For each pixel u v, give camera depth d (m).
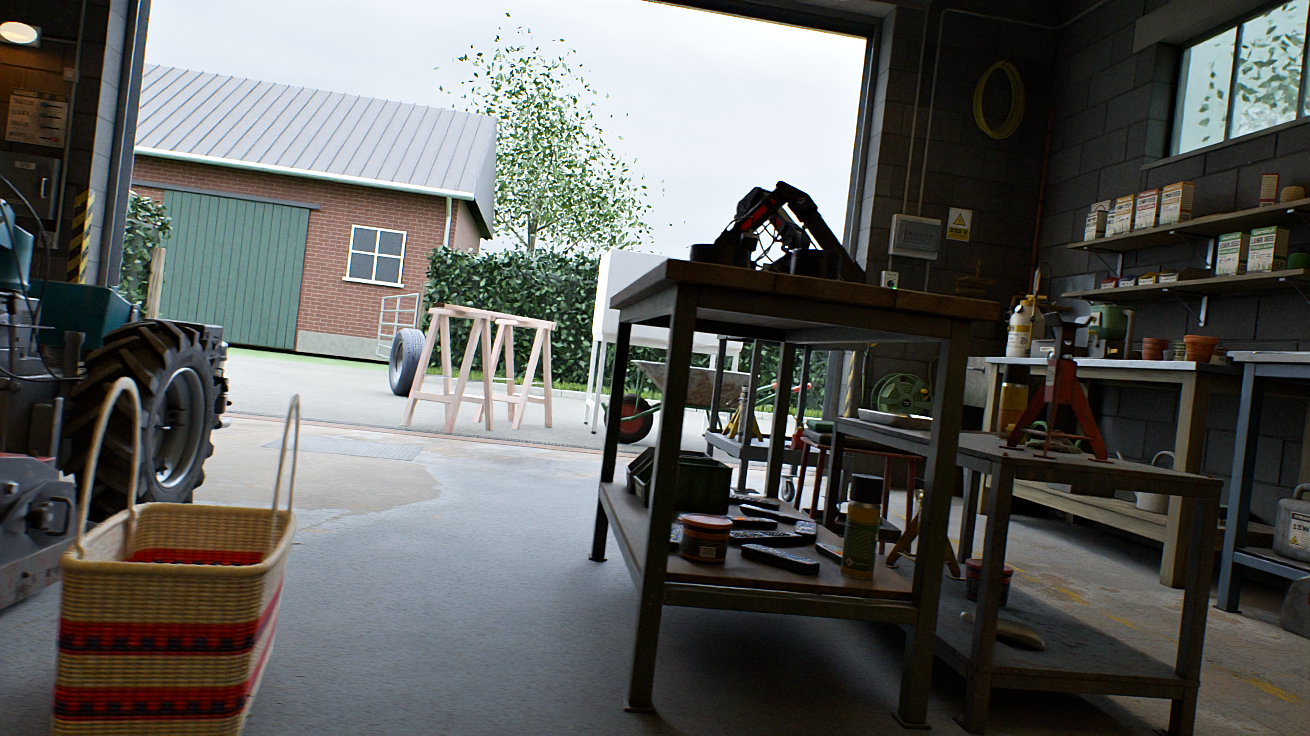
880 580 1.687
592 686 1.597
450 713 1.412
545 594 2.155
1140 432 4.316
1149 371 3.433
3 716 1.231
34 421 2.158
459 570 2.284
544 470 4.319
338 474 3.517
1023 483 4.195
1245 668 2.227
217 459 3.536
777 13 5.441
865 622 2.241
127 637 1.166
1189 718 1.641
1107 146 4.842
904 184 5.344
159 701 1.183
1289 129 3.646
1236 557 2.869
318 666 1.541
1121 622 2.565
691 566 1.619
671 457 1.509
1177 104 4.509
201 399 2.474
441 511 3.020
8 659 1.420
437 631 1.795
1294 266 3.280
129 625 1.165
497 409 7.887
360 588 2.027
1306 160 3.538
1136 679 1.622
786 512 2.389
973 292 5.401
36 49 4.652
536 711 1.459
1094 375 3.769
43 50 4.657
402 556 2.358
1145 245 4.359
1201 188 4.098
